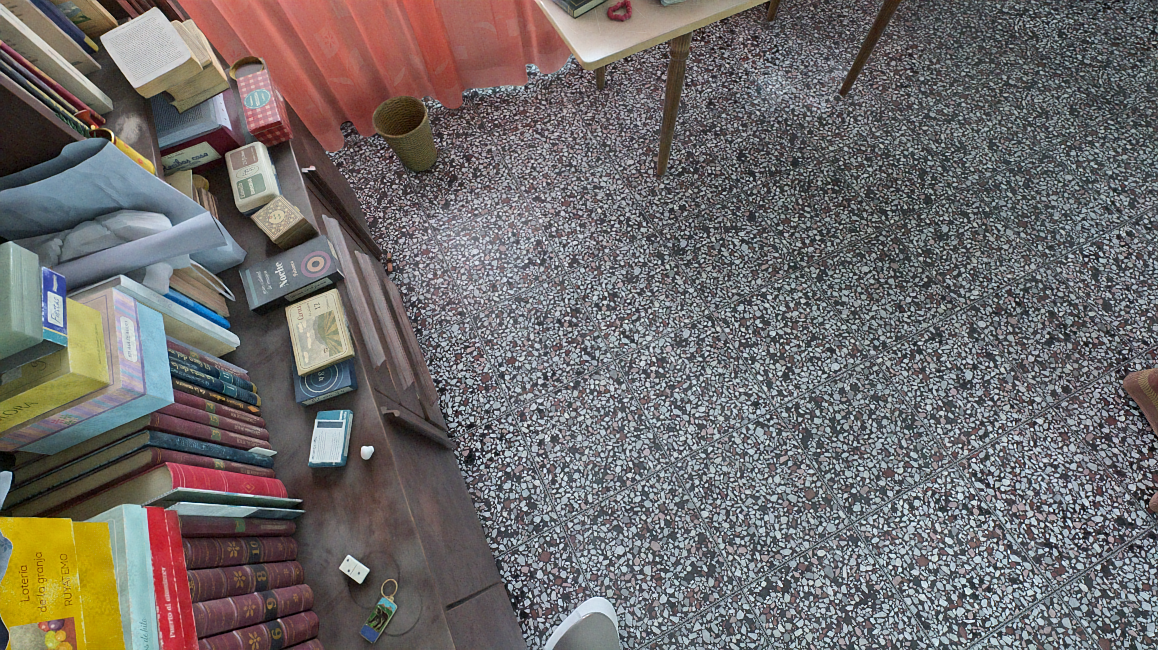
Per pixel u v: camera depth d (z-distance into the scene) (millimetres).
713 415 1642
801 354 1712
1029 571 1426
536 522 1535
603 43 1288
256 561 759
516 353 1758
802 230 1909
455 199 2037
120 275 780
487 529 1533
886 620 1394
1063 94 2121
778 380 1680
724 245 1897
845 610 1408
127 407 657
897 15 2355
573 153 2106
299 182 1186
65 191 802
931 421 1605
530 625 1426
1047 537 1459
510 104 2233
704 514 1523
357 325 1124
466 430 1657
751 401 1655
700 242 1907
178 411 742
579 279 1865
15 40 871
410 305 1852
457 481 1356
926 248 1855
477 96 2262
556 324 1796
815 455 1578
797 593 1429
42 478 660
